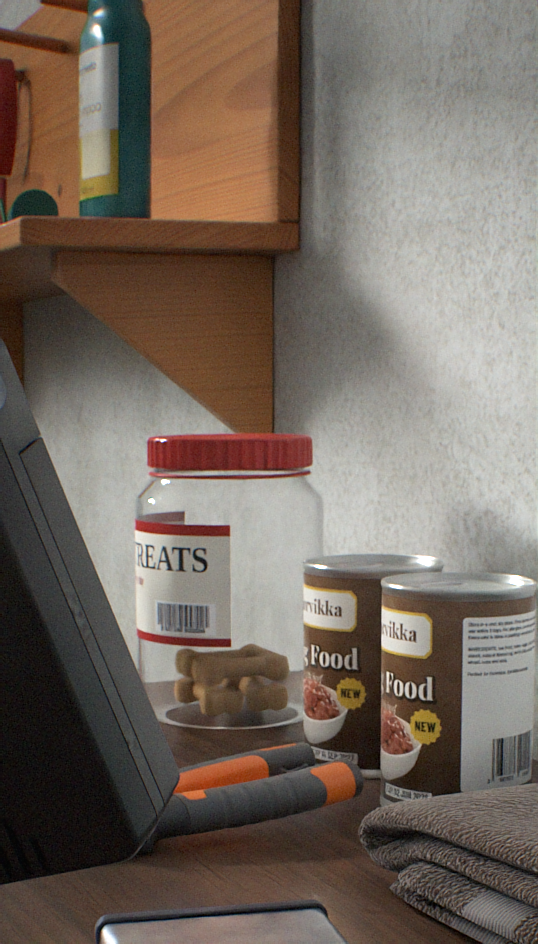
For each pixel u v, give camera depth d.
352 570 0.858
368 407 1.122
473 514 1.006
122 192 1.166
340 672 0.872
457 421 1.013
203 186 1.317
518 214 0.926
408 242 1.049
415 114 1.024
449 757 0.789
